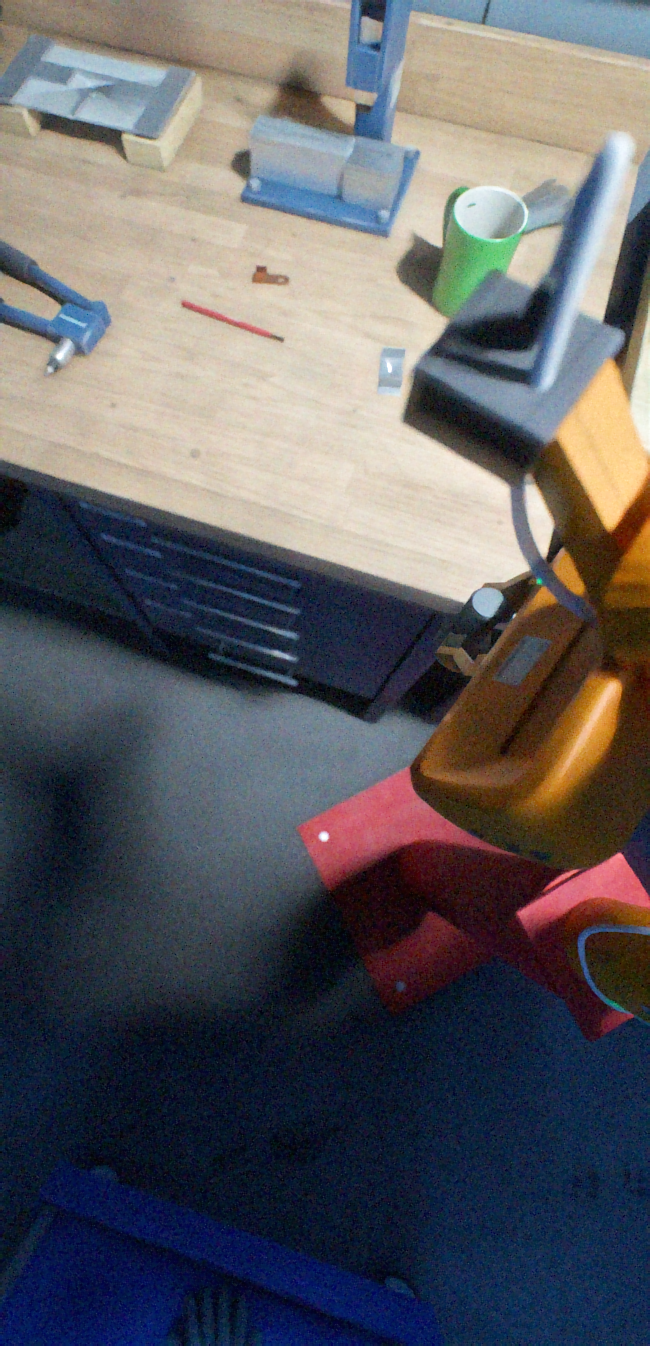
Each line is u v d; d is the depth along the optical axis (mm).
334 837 1325
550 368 134
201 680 1449
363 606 748
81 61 716
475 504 571
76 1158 1163
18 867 1324
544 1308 1091
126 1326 932
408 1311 960
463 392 140
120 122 684
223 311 643
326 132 643
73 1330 931
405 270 658
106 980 1256
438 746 233
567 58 637
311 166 653
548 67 649
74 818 1354
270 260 664
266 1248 999
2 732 1414
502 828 195
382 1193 1144
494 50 650
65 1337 929
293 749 1398
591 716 178
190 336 633
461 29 644
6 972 1261
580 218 110
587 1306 1092
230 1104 1188
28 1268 954
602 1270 1107
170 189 697
